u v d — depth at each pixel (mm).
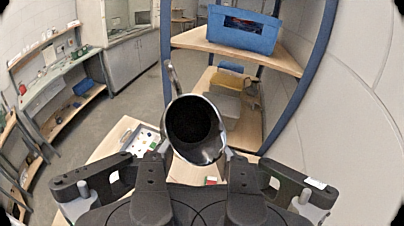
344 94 165
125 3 1993
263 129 676
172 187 53
